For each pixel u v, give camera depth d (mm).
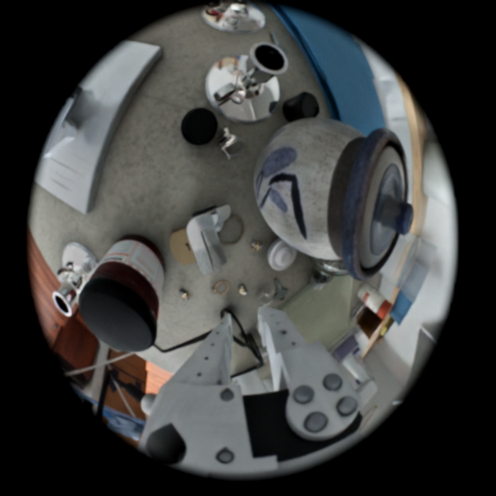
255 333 244
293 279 219
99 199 107
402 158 51
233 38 82
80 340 722
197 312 190
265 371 333
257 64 64
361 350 728
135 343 84
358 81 112
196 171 131
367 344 624
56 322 830
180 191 133
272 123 132
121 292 71
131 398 842
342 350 467
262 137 136
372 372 687
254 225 169
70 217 97
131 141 101
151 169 117
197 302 184
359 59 94
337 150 60
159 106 97
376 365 704
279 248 166
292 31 81
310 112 113
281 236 112
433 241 224
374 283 365
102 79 53
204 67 93
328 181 63
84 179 84
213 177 138
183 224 145
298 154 73
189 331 200
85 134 69
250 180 149
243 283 193
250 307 214
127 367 1089
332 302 280
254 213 163
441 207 165
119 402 683
